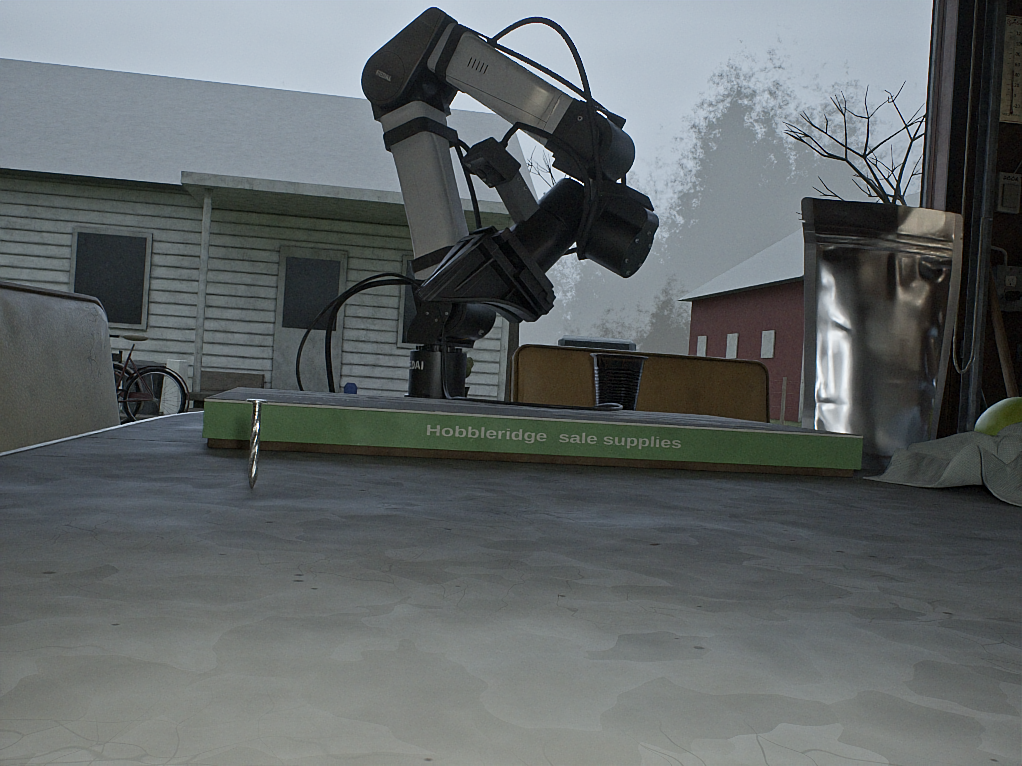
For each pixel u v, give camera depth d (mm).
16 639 177
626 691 171
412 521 348
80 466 444
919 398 786
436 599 231
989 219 2558
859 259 774
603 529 359
